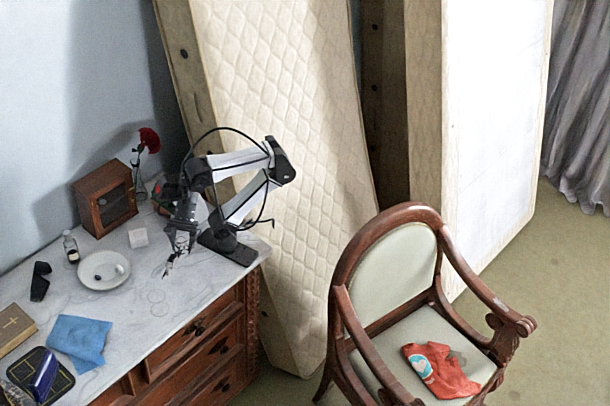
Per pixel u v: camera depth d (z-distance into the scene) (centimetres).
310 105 224.7
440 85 224.9
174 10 177.3
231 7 182.0
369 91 287.2
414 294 233.2
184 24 178.1
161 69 207.2
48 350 164.4
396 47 255.0
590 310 296.0
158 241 206.9
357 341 202.3
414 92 235.0
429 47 219.6
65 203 202.8
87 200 194.2
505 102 264.2
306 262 242.0
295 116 220.0
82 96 186.7
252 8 188.5
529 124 290.1
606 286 307.0
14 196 184.7
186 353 206.3
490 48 240.4
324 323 257.8
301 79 216.9
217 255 204.1
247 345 238.6
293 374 260.0
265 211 219.3
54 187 195.7
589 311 295.5
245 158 180.6
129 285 193.7
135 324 183.9
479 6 224.2
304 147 227.9
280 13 198.5
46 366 161.9
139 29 191.1
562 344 281.6
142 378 192.1
